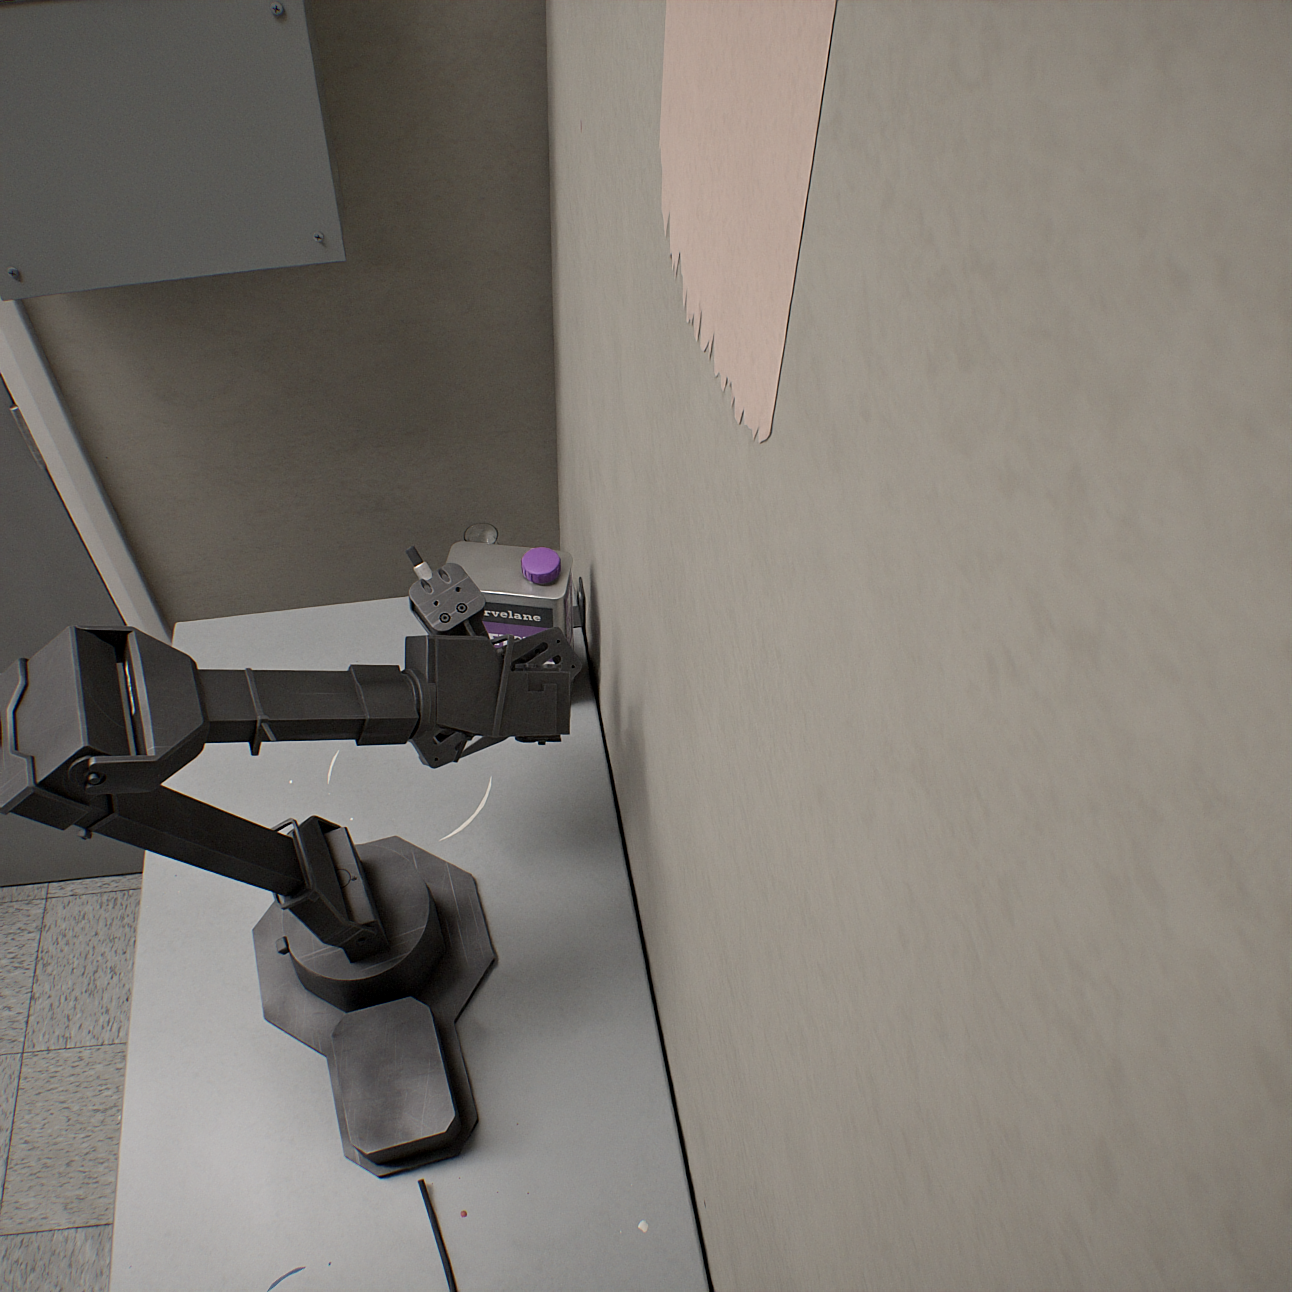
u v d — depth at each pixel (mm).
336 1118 779
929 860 244
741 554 397
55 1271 1404
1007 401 182
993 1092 217
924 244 206
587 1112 794
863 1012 306
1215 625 133
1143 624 150
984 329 187
